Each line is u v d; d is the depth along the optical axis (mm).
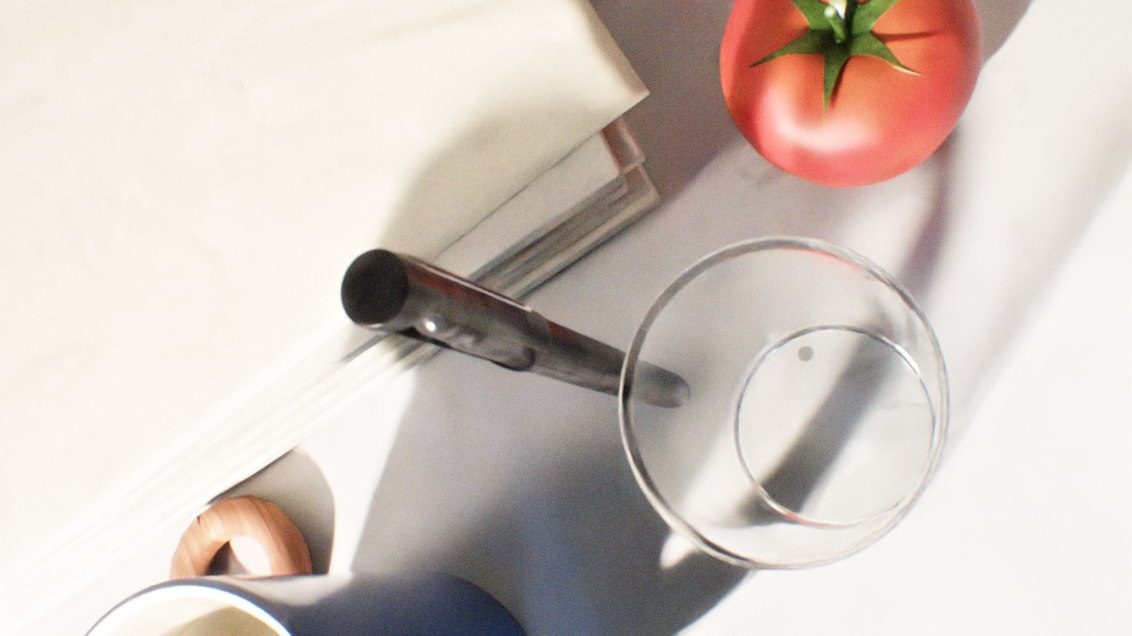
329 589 236
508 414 304
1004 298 259
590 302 300
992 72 269
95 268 325
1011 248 260
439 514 307
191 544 325
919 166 272
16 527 320
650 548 282
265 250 301
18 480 323
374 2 301
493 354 189
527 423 302
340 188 295
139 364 312
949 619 252
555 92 274
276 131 307
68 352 324
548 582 291
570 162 270
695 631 274
